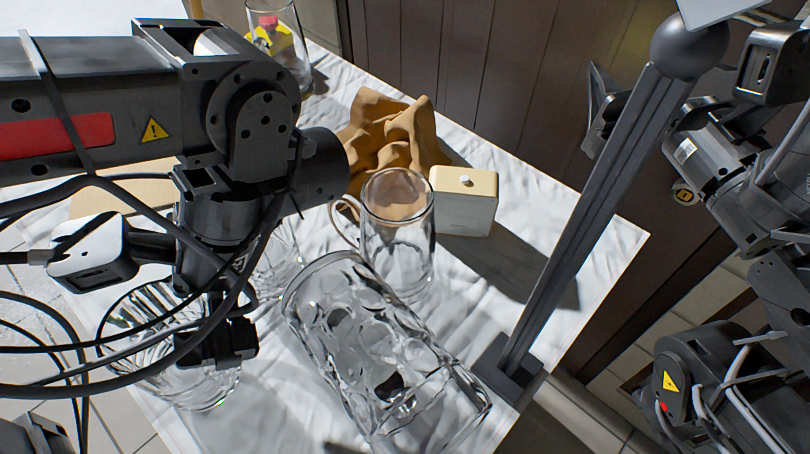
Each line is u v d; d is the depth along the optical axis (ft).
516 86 2.519
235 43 0.780
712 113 1.069
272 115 0.800
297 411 1.538
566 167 2.608
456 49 2.667
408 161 2.150
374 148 2.244
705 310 2.480
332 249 1.949
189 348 0.695
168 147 0.736
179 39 0.781
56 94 0.572
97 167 0.674
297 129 1.022
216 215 0.915
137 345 1.073
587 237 0.886
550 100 2.415
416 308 1.777
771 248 1.067
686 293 2.537
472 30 2.500
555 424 3.757
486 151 2.324
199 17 4.093
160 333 1.083
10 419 3.780
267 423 1.515
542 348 1.675
